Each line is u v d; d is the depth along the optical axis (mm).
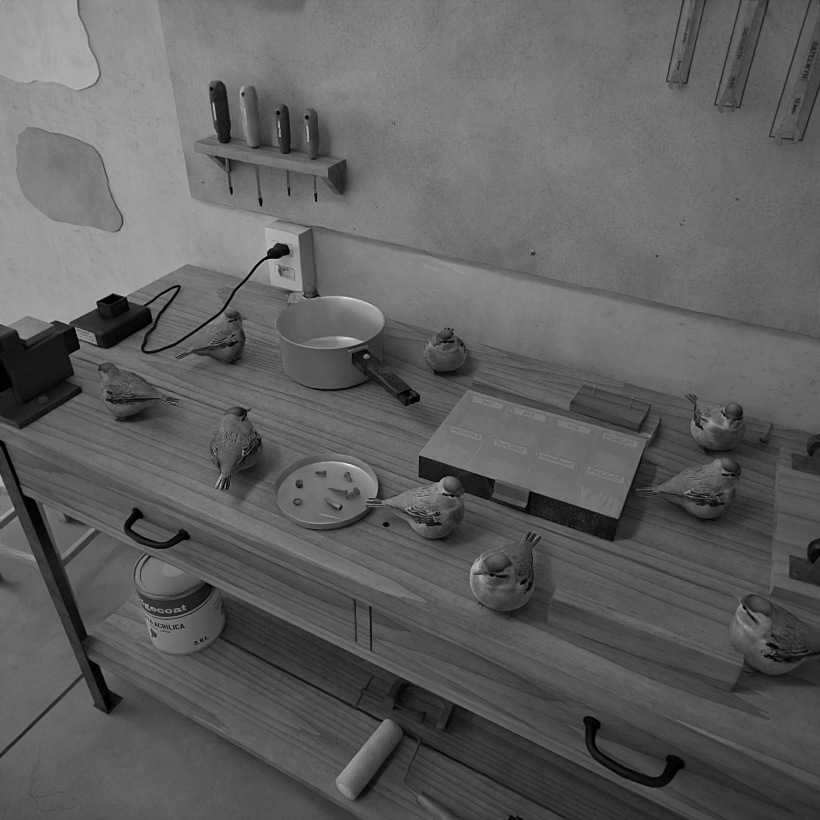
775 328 1071
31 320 1177
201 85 1346
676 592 868
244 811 1524
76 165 1645
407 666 987
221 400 1186
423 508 894
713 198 1020
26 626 1900
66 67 1506
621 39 974
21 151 1713
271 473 1038
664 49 956
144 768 1596
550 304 1249
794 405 1135
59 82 1538
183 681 1525
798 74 901
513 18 1026
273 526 951
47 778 1578
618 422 1096
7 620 1915
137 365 1270
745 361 1136
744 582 882
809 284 1018
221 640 1608
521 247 1200
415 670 982
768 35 896
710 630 824
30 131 1661
